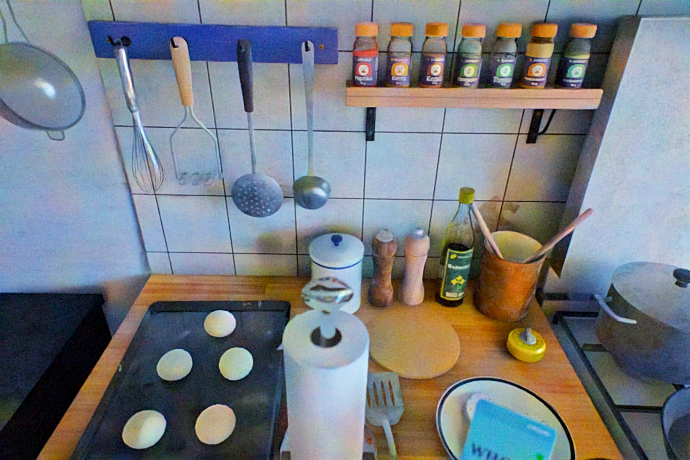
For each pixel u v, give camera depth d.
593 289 1.026
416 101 0.774
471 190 0.898
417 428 0.764
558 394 0.828
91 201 1.017
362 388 0.606
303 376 0.562
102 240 1.070
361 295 1.051
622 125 0.846
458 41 0.829
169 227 1.040
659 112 0.835
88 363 1.069
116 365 0.870
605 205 0.925
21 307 1.057
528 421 0.478
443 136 0.921
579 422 0.781
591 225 0.947
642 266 0.900
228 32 0.809
